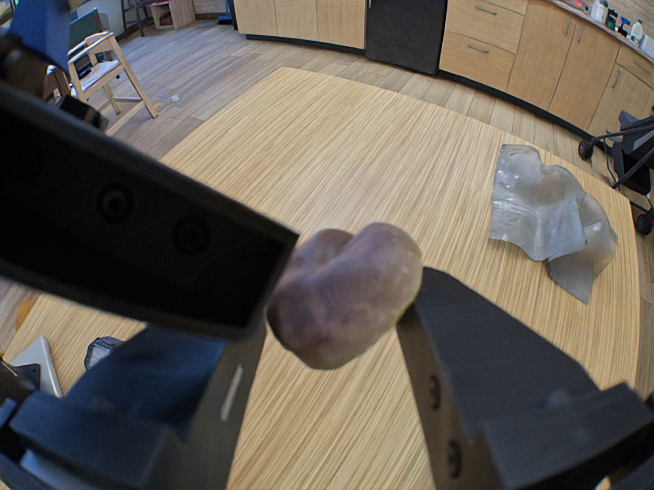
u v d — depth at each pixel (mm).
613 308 315
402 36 1931
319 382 300
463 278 358
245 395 83
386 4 1784
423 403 72
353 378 301
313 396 292
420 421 74
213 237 67
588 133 1640
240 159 485
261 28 2422
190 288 67
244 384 83
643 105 1179
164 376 60
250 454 259
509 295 342
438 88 2014
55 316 336
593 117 1533
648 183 1150
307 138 507
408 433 267
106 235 57
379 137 505
